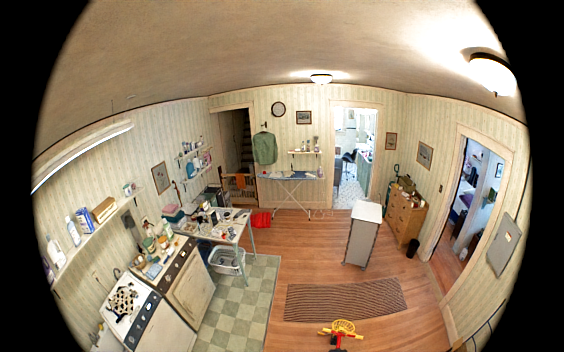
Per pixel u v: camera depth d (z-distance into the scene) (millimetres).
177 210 2068
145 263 1325
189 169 2561
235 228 2057
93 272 734
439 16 154
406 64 759
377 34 463
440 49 333
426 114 2021
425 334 1027
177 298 1291
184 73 917
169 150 2245
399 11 244
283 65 1282
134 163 1561
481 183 1301
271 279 2362
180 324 1234
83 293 483
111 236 1128
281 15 406
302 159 3475
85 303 453
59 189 427
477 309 466
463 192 2355
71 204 592
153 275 1218
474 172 2706
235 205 4221
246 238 3181
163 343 891
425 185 2217
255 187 3906
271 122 3274
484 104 624
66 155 310
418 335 1075
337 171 3953
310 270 2456
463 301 789
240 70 1294
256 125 3336
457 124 1264
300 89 2952
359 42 608
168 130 2183
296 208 3914
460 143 1264
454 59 331
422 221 2174
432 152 1963
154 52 415
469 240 1682
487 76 150
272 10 368
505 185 447
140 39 272
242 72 1404
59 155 253
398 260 2273
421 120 2207
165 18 245
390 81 1689
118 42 204
